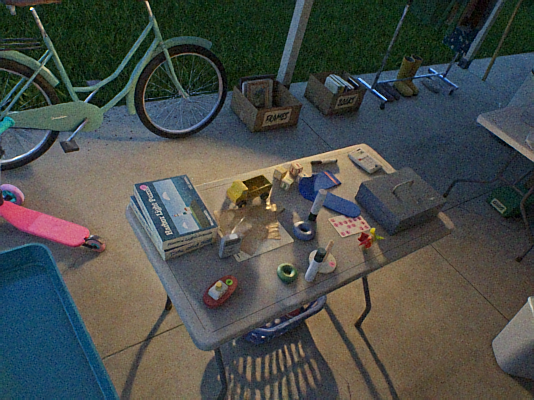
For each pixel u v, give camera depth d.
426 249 2.806
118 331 1.949
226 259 1.443
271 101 3.573
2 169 2.443
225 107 3.470
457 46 4.325
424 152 3.672
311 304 2.158
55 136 2.510
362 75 4.497
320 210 1.725
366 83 4.141
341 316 2.281
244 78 3.360
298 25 3.374
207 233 1.412
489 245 2.981
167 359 1.908
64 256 2.161
